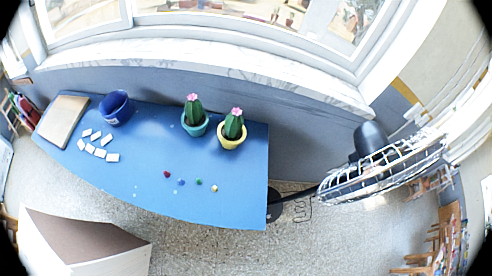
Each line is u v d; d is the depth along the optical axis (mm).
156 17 319
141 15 301
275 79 333
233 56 347
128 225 737
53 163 625
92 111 367
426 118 348
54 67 209
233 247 866
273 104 461
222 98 456
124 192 283
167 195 317
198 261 749
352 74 432
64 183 620
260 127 496
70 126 284
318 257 887
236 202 350
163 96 458
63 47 246
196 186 349
